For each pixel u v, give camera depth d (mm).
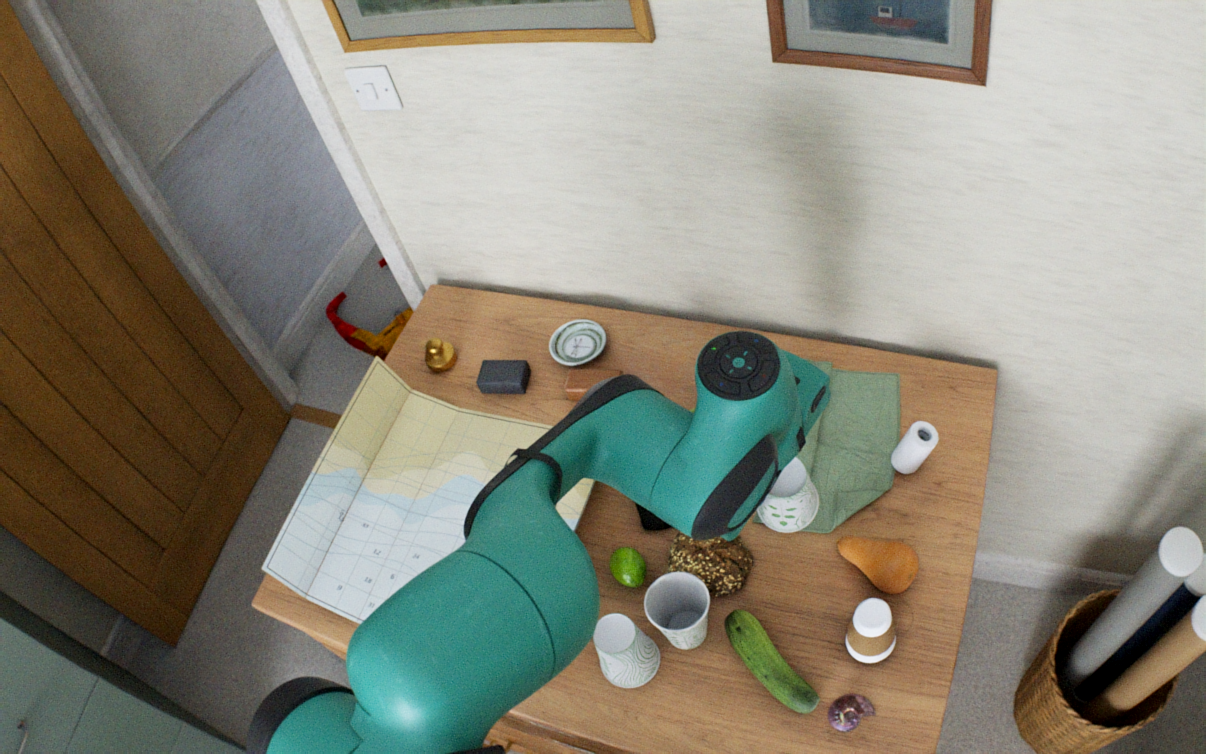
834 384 1253
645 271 1360
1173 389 1109
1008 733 1556
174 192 2040
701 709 991
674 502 693
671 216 1235
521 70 1092
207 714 1919
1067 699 1557
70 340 1644
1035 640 1671
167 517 2019
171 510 2033
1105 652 1211
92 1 1590
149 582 1963
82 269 1650
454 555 525
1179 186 837
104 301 1734
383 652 447
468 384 1391
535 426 1310
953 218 1040
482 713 466
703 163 1127
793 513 963
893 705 942
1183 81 727
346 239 2820
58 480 1641
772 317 1343
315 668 1967
